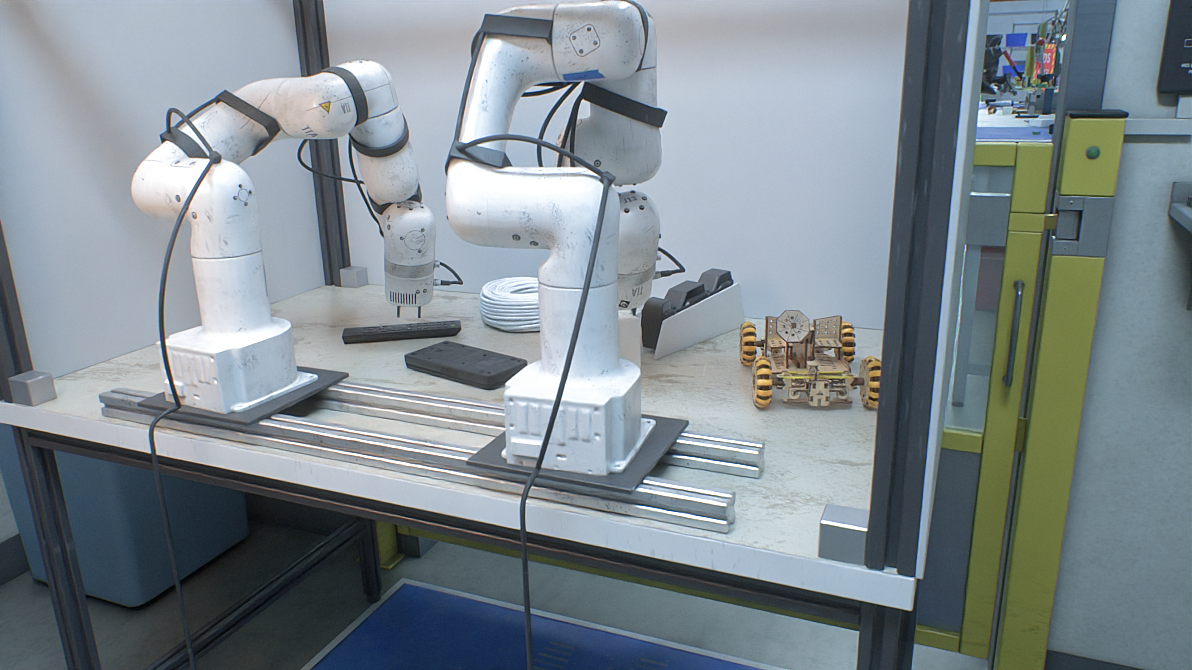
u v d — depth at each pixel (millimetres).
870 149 1326
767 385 1066
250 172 1571
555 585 2035
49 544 1247
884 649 768
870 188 1342
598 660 1771
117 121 1320
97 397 1188
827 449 972
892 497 725
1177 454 1444
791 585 776
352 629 1889
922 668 1728
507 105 912
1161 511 1477
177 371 1037
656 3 1395
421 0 1560
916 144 635
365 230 1751
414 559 2158
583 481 832
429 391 1178
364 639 1855
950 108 619
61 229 1256
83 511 1909
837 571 754
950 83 615
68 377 1272
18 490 1983
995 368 1446
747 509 846
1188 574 1488
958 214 637
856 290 1394
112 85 1307
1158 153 1338
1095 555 1540
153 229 1397
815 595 780
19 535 2122
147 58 1356
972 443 1497
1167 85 1290
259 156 1587
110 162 1316
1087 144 1293
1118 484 1492
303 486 1005
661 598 1975
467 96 871
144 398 1093
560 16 895
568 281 835
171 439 1060
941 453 1536
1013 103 4433
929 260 653
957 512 1554
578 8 896
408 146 1259
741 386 1168
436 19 1558
